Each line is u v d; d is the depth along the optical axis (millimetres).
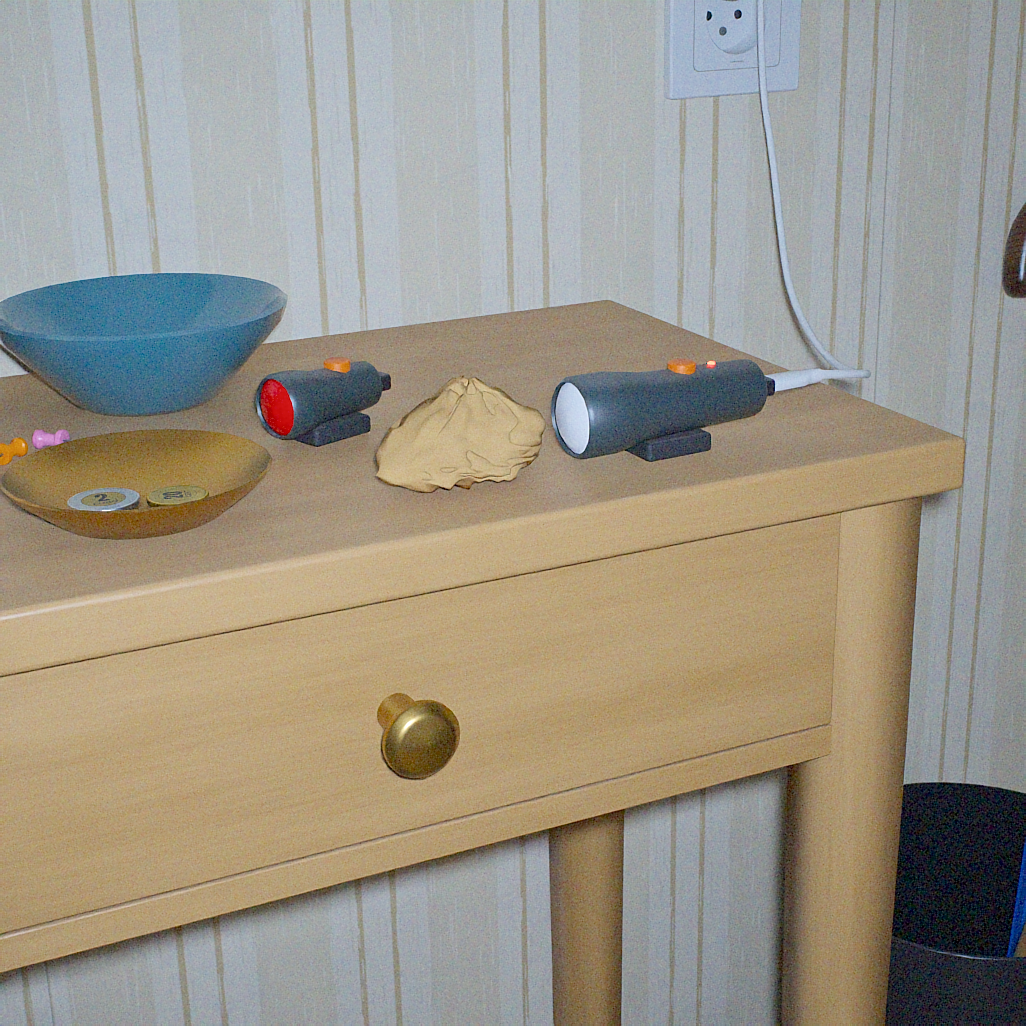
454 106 877
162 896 605
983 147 1031
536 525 607
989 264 1060
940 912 1146
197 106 821
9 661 537
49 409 749
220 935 963
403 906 1012
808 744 715
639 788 683
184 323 799
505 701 640
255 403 751
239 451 642
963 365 1075
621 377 648
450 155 884
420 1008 1040
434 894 1019
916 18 983
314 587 576
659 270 959
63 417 737
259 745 601
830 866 739
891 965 955
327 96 847
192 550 580
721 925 1127
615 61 909
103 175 811
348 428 696
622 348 830
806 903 762
